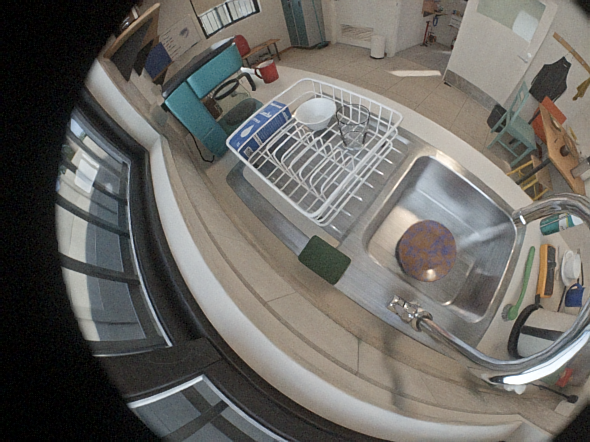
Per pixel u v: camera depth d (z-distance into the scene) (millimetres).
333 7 1688
